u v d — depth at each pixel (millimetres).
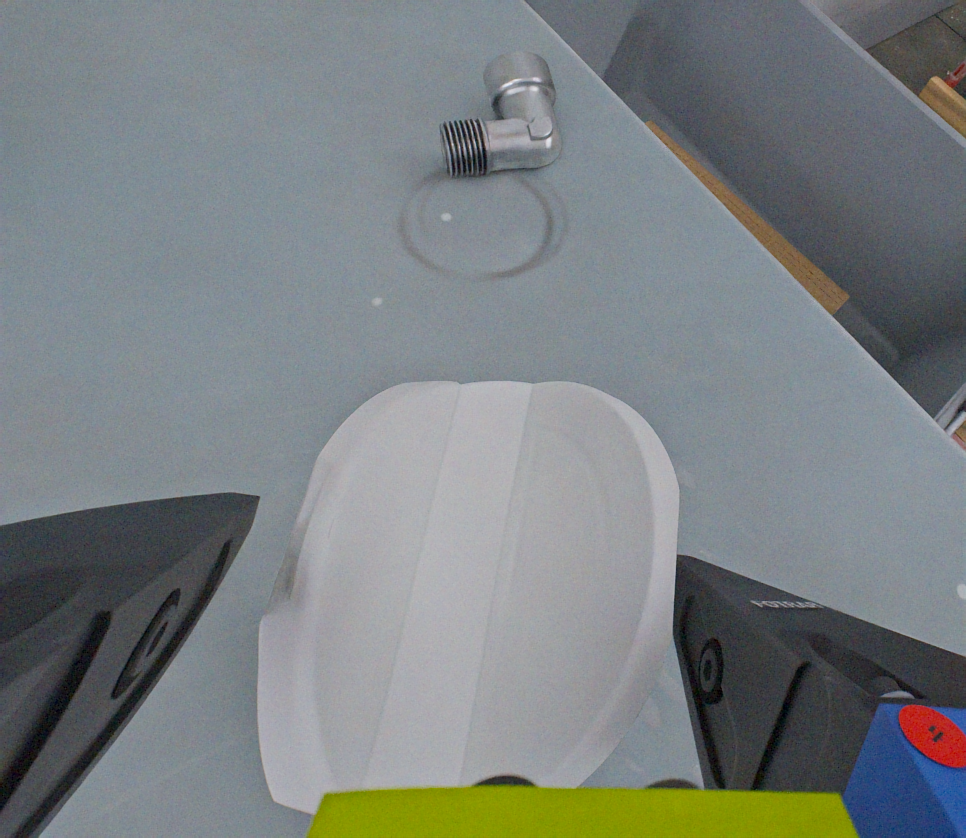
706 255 290
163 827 162
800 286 296
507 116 279
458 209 267
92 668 64
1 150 230
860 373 281
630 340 258
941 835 59
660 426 243
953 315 808
